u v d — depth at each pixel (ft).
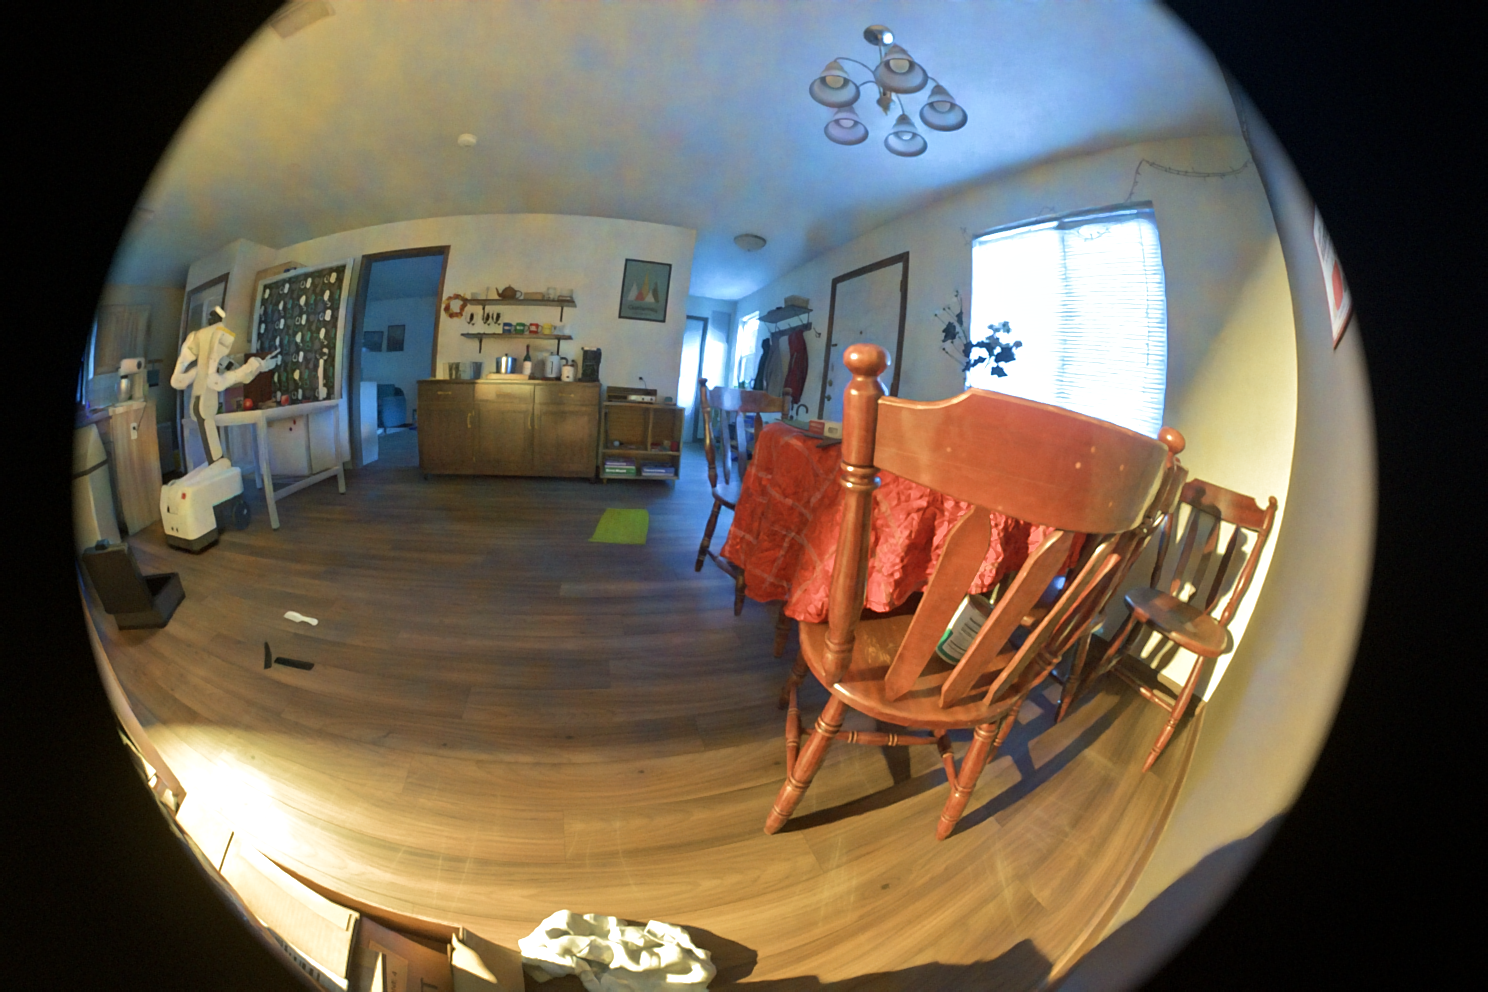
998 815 1.716
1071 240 3.702
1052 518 0.876
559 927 0.935
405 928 0.489
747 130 5.113
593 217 9.171
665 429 11.475
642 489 10.132
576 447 9.552
